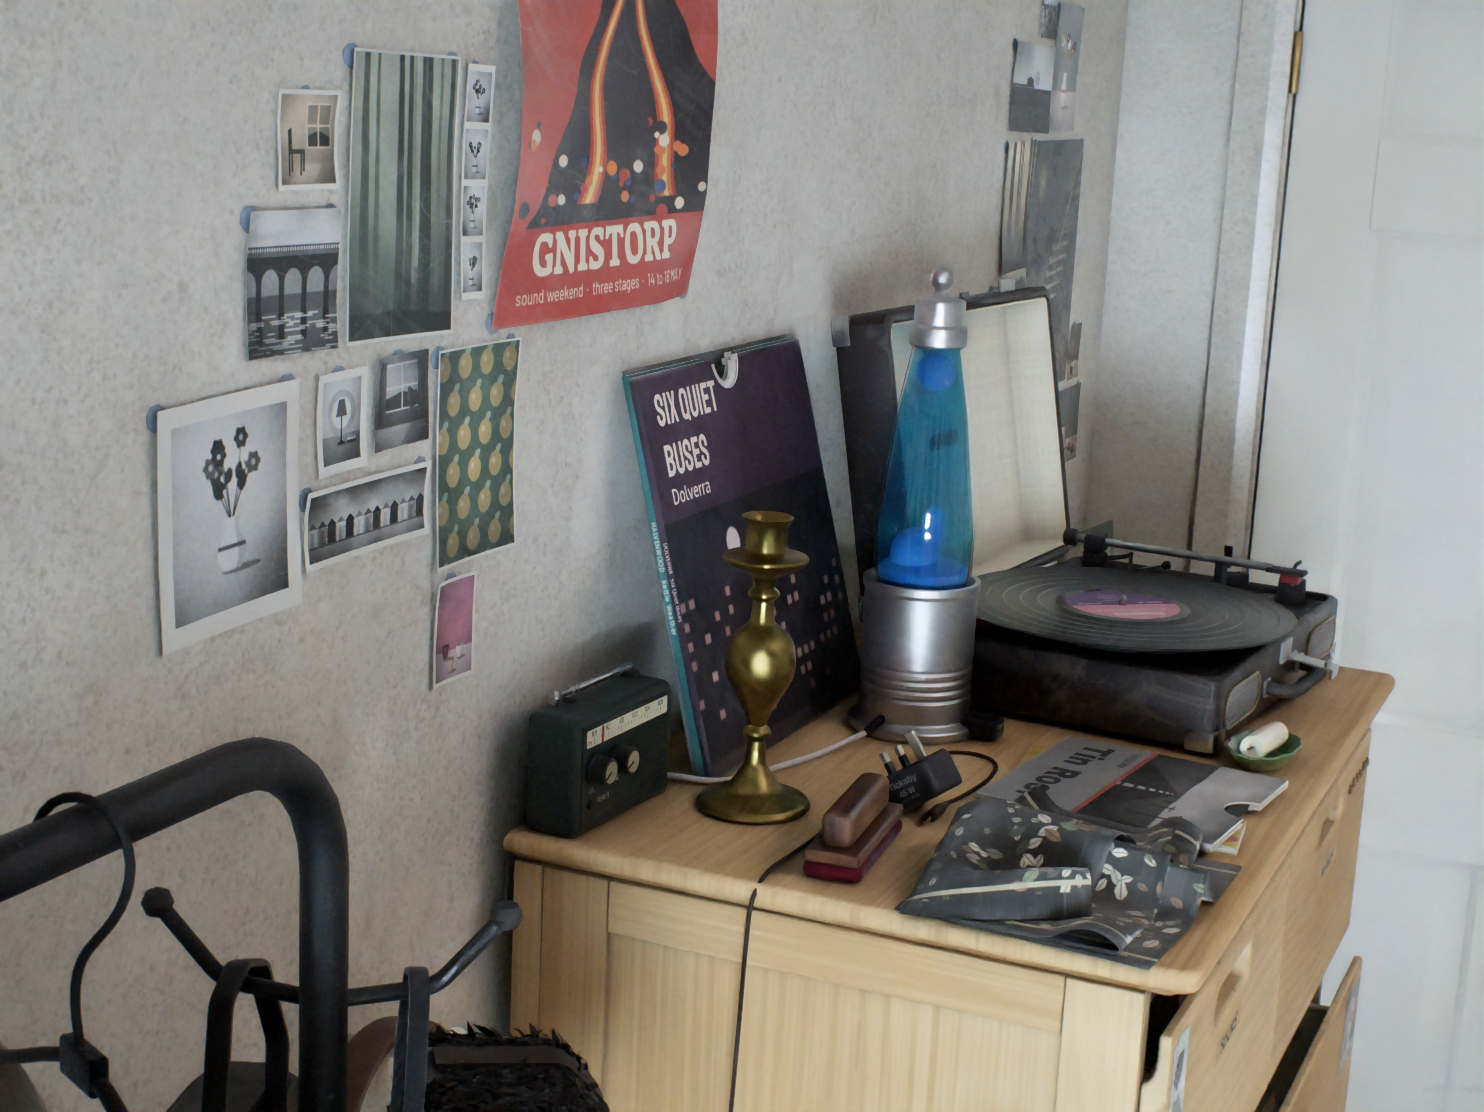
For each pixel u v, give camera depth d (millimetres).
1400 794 2901
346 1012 991
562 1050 1083
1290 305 2847
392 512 1416
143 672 1213
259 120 1242
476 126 1445
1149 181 2890
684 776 1695
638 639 1778
